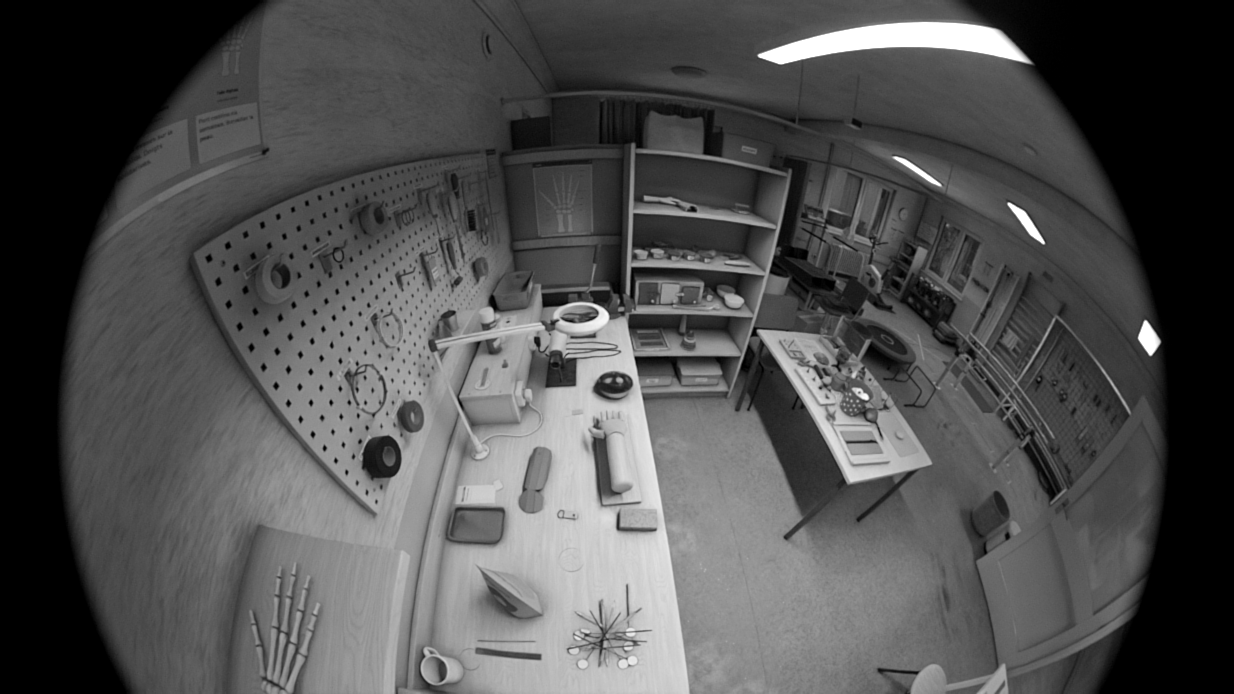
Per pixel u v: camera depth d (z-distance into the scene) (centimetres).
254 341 24.3
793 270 358.0
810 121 253.7
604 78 226.7
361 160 38.3
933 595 128.2
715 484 200.1
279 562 22.6
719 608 147.1
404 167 52.8
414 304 72.3
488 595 76.2
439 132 66.0
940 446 219.2
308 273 33.2
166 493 9.6
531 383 134.1
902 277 492.6
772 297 216.1
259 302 24.0
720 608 147.1
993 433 232.1
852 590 144.5
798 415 243.4
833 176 363.7
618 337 158.3
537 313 161.9
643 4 63.1
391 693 17.6
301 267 31.2
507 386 109.0
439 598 73.9
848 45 21.9
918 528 165.4
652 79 224.2
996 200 115.4
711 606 148.2
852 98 121.6
